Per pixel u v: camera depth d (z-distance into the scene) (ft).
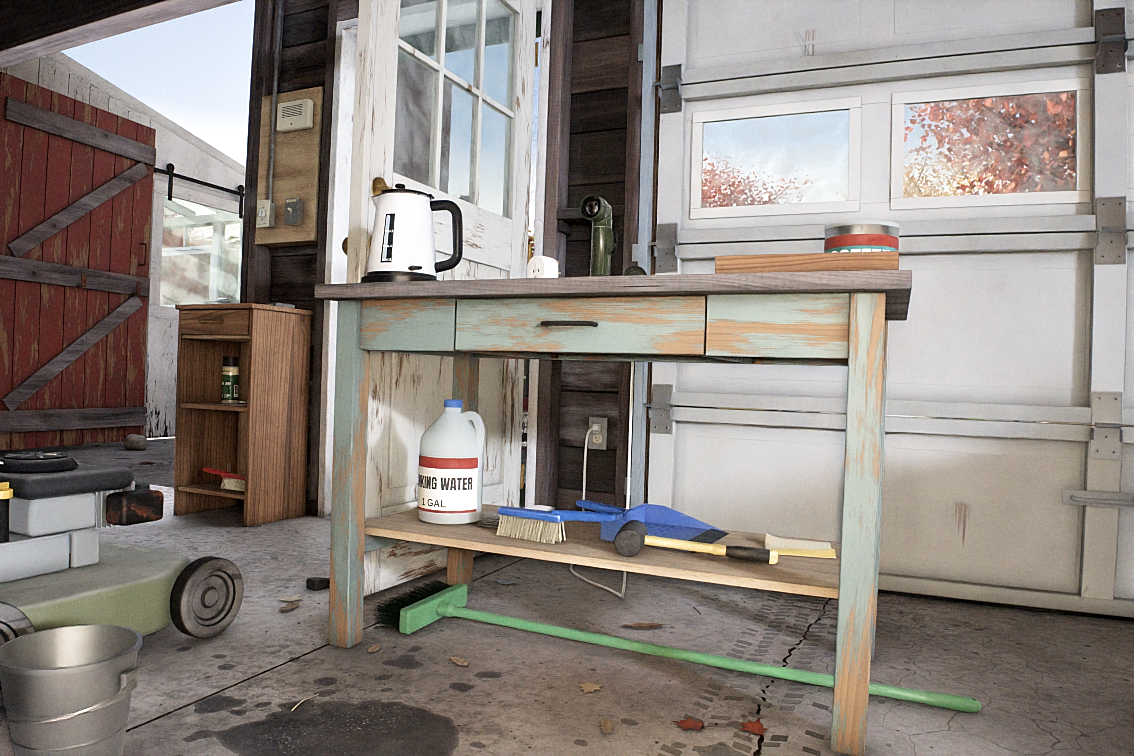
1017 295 6.955
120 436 17.955
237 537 8.835
